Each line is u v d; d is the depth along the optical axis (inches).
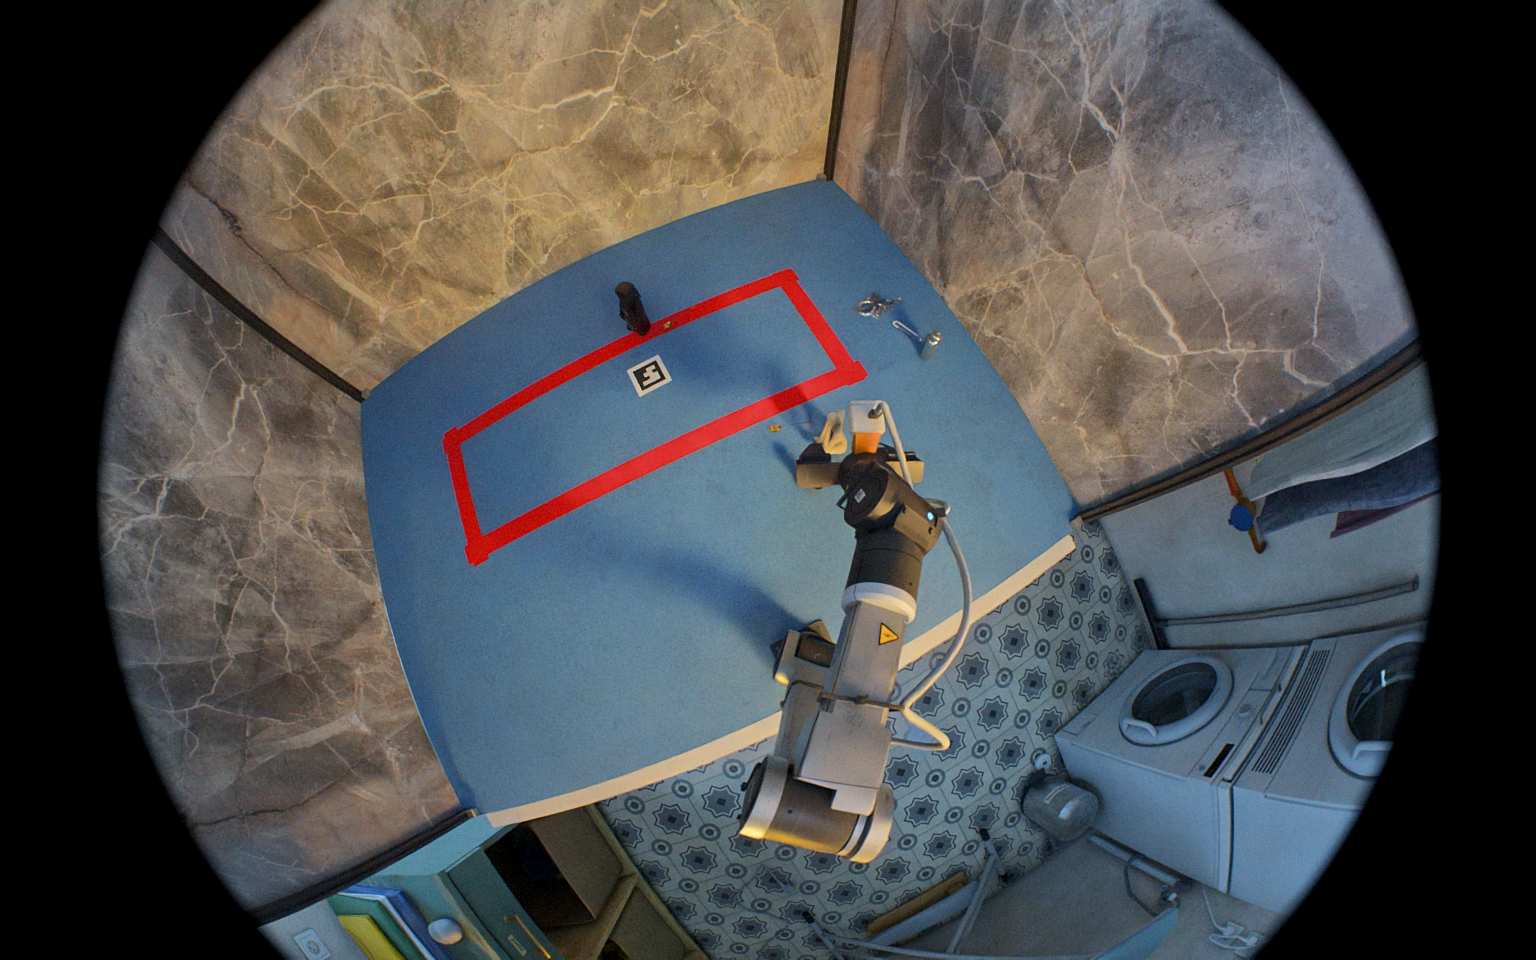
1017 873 46.13
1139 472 21.27
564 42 14.73
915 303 32.43
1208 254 10.77
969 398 30.32
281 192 10.17
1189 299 13.13
